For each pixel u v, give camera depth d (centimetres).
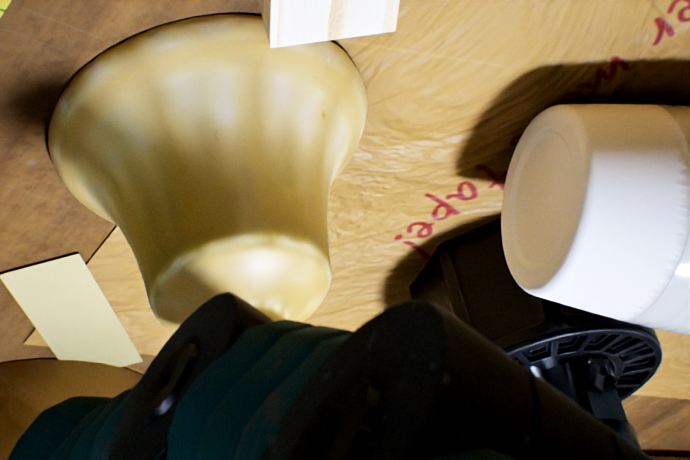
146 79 35.2
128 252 43.2
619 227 38.4
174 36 35.0
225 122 35.0
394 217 44.9
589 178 38.3
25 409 46.5
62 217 41.1
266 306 34.5
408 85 39.3
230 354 10.1
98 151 36.2
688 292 39.5
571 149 39.2
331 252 45.9
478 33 38.0
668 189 38.6
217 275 34.1
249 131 35.1
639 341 45.5
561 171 39.8
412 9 36.6
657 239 38.6
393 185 43.3
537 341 43.9
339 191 43.0
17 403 46.5
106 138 35.9
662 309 40.0
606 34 39.3
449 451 6.9
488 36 38.2
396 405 7.2
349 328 50.5
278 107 35.6
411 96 39.7
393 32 37.2
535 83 40.5
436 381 7.0
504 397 7.2
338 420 7.6
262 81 35.5
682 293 39.5
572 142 39.2
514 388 7.3
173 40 35.0
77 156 36.9
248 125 35.2
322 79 36.5
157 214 34.9
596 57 40.1
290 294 34.9
